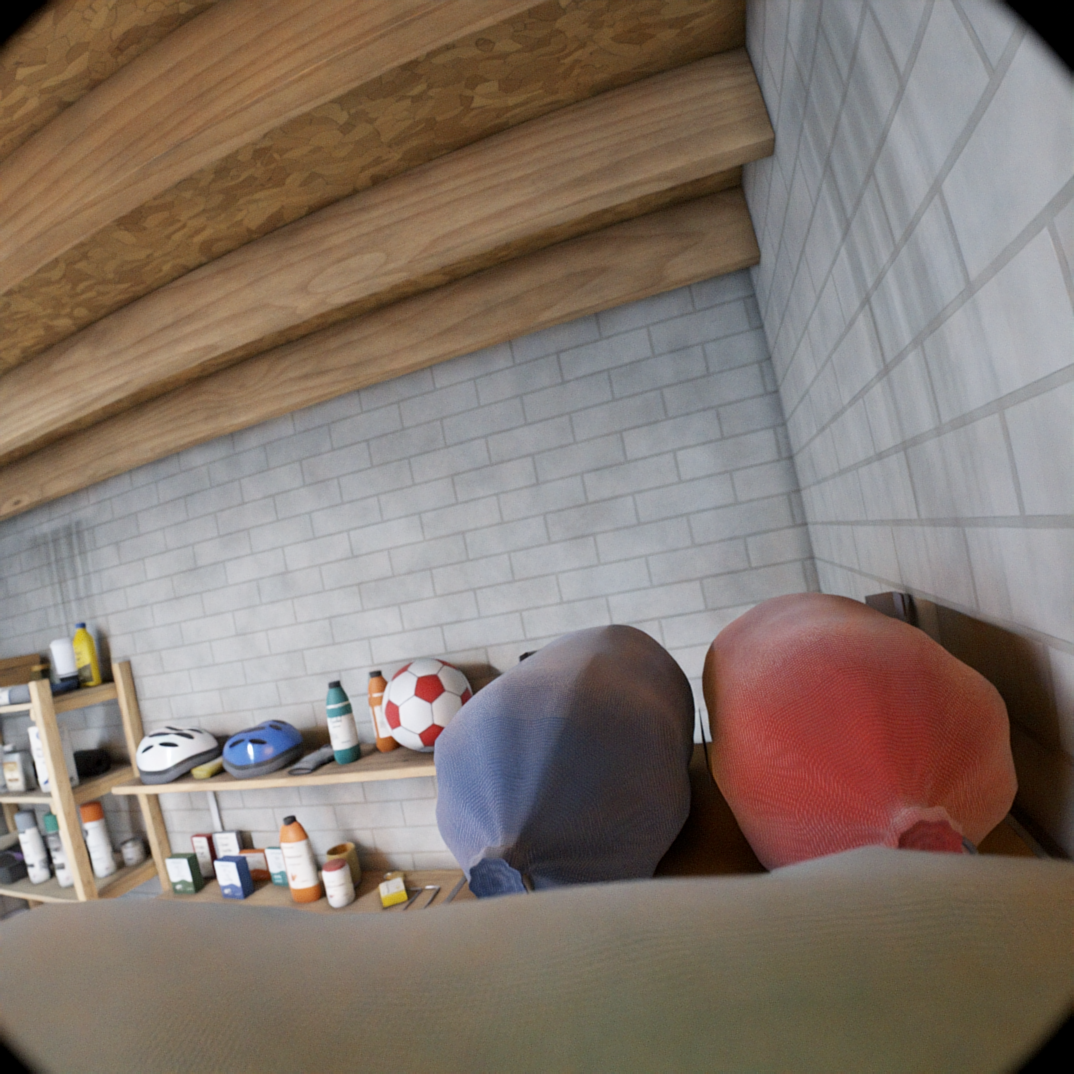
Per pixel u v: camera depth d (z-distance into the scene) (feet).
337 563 5.656
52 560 6.864
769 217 3.221
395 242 3.128
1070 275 0.843
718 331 4.608
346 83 1.853
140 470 6.371
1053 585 1.114
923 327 1.519
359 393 5.537
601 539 4.920
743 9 2.365
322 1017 0.330
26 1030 0.327
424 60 2.391
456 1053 0.290
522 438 5.092
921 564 1.967
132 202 2.142
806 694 1.211
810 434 3.556
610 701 1.445
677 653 4.770
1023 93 0.797
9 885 5.950
